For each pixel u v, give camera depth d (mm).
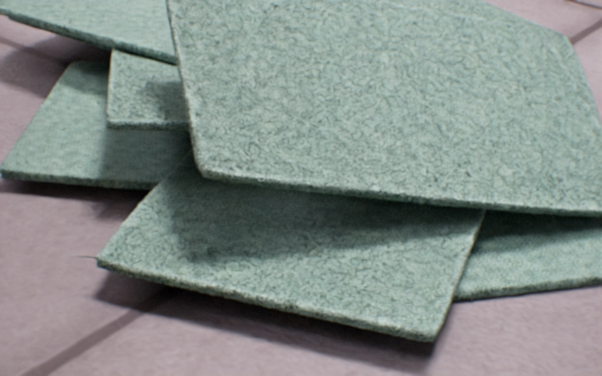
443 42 461
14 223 415
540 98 454
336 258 374
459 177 396
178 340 353
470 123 424
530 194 402
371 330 343
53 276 383
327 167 377
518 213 427
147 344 350
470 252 387
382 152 391
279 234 387
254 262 370
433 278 365
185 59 395
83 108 490
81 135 465
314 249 379
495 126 428
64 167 438
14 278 381
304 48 425
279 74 408
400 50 445
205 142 365
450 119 421
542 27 611
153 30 509
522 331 363
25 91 529
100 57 572
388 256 376
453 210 407
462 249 381
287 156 374
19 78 544
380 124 404
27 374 333
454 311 373
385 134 401
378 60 436
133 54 487
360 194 375
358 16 456
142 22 521
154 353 346
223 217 397
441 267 371
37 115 482
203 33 411
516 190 401
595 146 440
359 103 410
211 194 411
